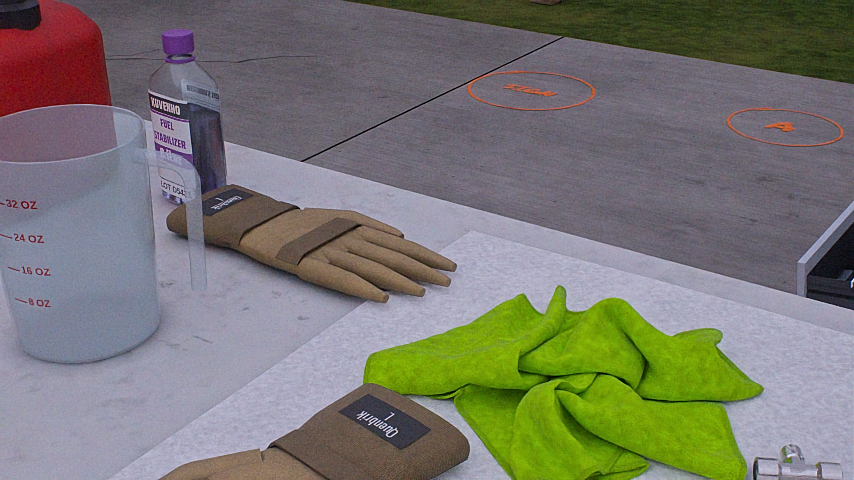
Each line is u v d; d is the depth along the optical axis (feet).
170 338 2.623
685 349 2.301
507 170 9.993
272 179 3.536
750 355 2.523
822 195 9.435
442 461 2.072
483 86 12.306
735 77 12.577
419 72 12.810
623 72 12.776
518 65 13.055
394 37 14.243
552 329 2.435
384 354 2.407
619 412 2.129
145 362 2.524
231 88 12.278
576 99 11.867
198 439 2.236
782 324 2.652
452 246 3.056
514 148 10.509
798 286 6.213
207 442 2.226
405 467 2.033
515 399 2.351
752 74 12.682
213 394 2.403
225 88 12.279
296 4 15.942
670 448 2.090
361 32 14.481
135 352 2.565
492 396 2.359
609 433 2.134
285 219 3.053
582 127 11.046
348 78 12.605
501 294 2.798
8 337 2.630
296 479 1.987
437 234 3.150
